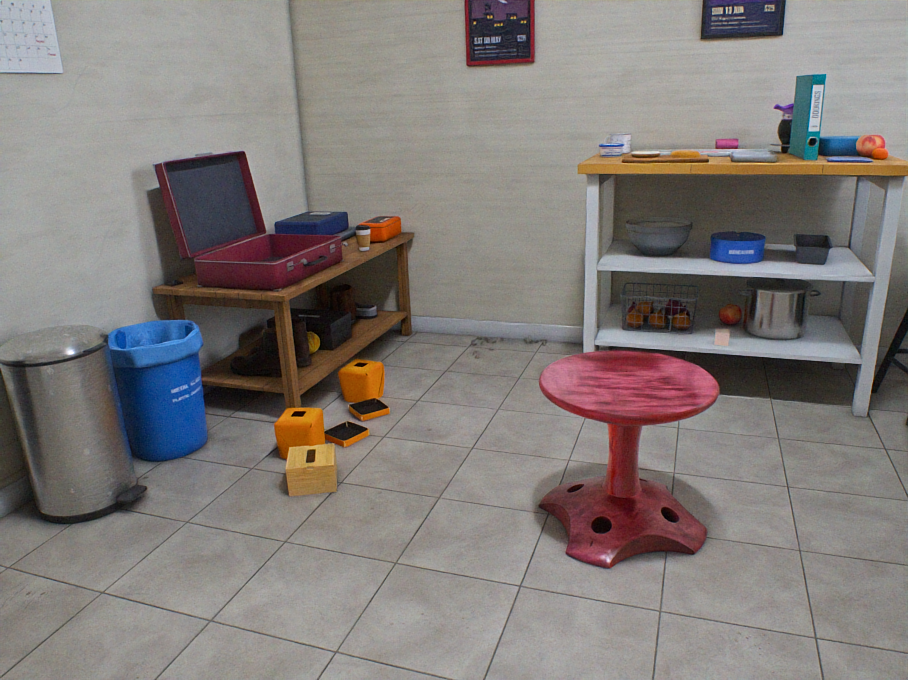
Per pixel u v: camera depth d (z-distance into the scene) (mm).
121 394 2350
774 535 1878
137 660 1529
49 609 1697
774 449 2330
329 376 3122
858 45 2663
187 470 2349
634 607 1640
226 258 2739
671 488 2129
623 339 2773
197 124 2823
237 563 1856
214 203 2773
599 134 3087
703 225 3063
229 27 2961
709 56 2847
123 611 1685
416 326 3678
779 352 2569
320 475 2162
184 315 2696
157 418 2356
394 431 2576
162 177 2495
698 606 1630
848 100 2733
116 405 2106
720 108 2895
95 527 2037
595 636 1554
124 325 2535
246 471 2330
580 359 2002
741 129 2894
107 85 2374
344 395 2850
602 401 1727
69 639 1596
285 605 1691
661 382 1826
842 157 2399
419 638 1571
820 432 2430
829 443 2354
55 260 2233
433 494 2152
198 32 2782
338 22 3311
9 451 2121
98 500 2073
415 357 3311
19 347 1936
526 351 3336
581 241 3263
